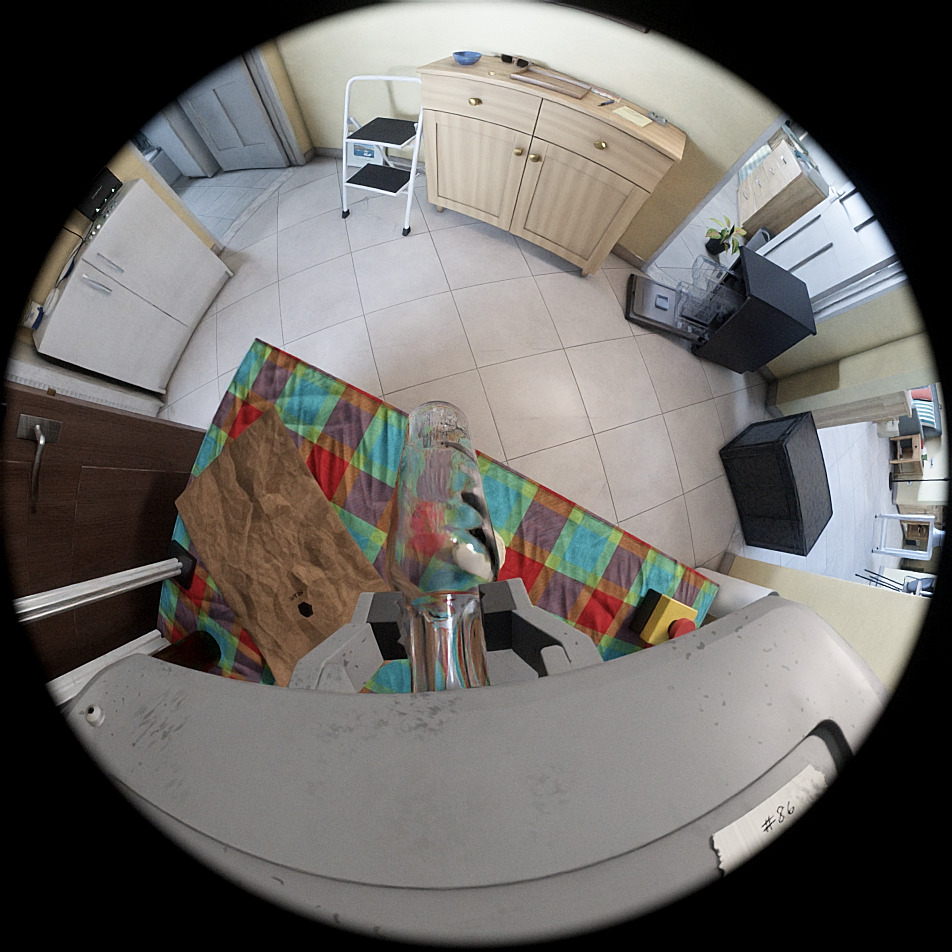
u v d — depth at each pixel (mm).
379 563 372
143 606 572
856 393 718
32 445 171
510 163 803
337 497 372
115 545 445
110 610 426
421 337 1232
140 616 558
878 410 704
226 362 1170
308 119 912
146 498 539
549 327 1270
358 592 368
